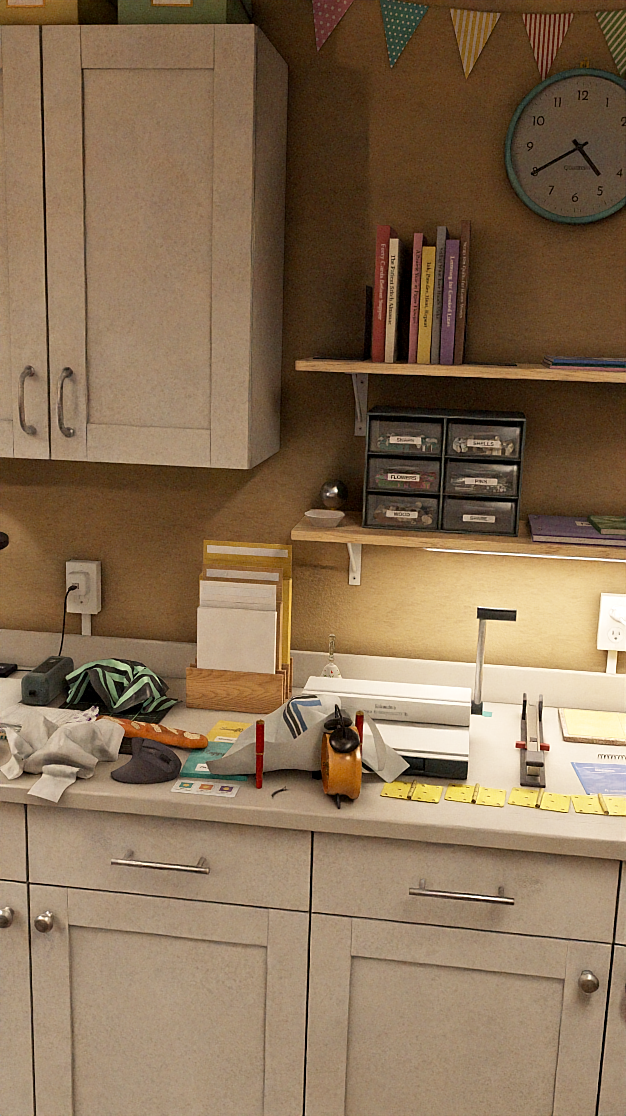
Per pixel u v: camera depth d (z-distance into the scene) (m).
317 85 2.159
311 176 2.197
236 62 1.868
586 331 2.183
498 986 1.843
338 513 2.176
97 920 1.918
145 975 1.937
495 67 2.106
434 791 1.881
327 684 2.135
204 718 2.192
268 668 2.215
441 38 2.109
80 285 1.987
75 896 1.915
